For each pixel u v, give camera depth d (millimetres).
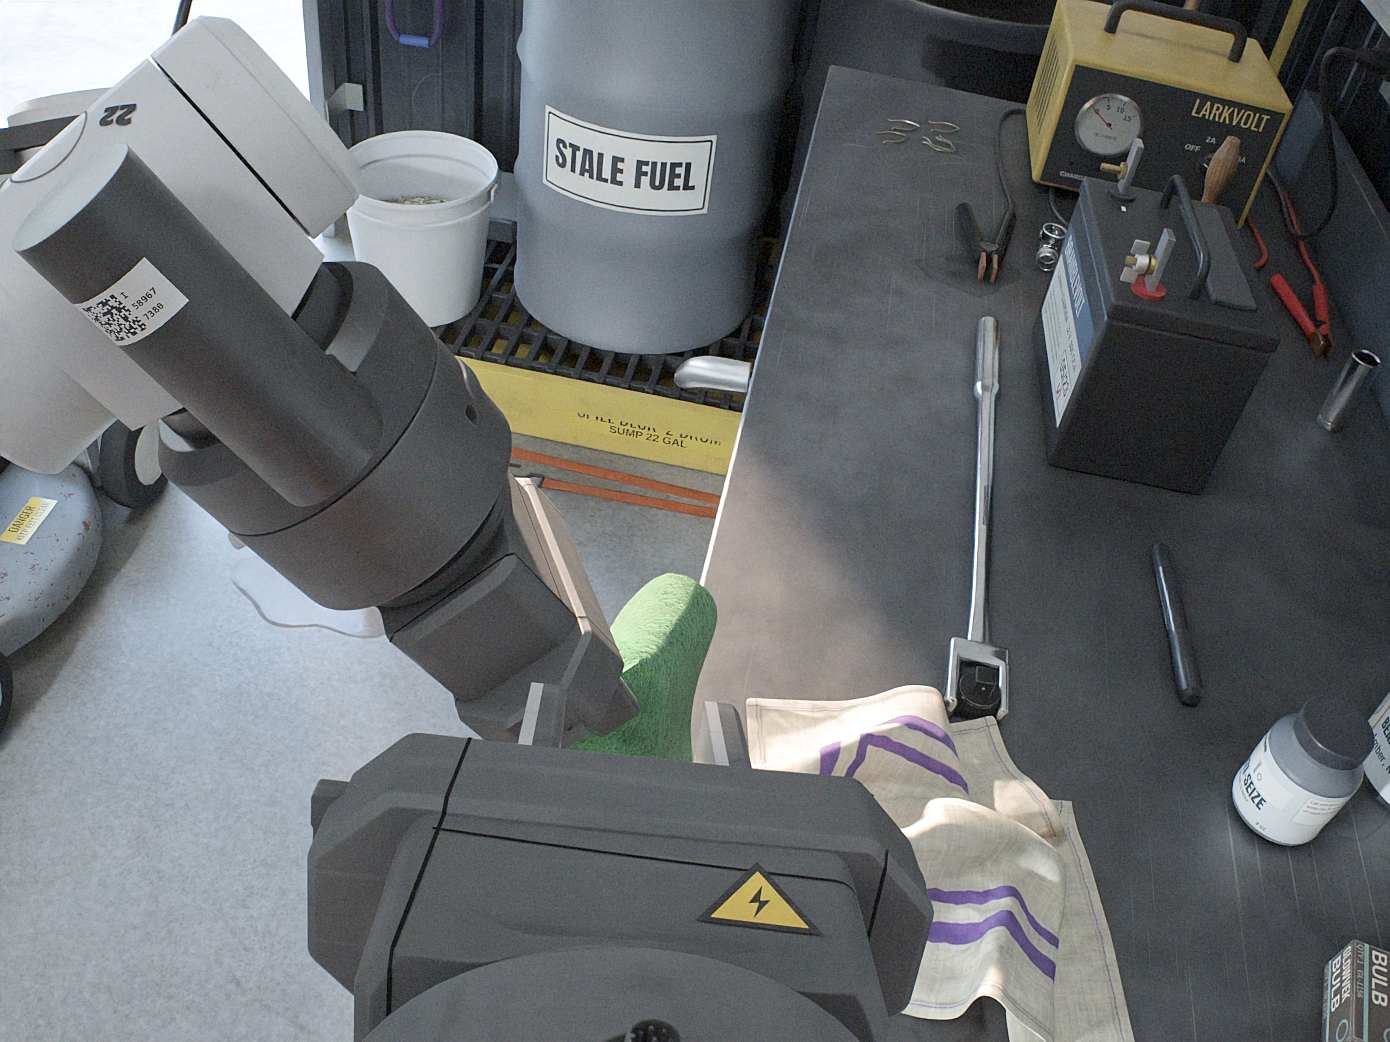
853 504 870
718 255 2080
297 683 1739
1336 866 686
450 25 2355
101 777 1581
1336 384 997
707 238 2027
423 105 2489
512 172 2565
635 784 226
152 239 249
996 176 1291
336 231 2611
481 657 387
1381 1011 582
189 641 1768
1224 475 951
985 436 918
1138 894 659
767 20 1806
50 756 1592
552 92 1882
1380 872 686
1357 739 649
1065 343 937
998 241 1152
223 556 1900
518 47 1952
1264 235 1281
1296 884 674
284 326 281
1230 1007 613
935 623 795
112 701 1672
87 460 1845
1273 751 671
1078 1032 594
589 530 2042
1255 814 690
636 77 1803
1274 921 655
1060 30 1250
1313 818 668
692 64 1793
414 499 343
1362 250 1148
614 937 185
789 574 812
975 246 1143
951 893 635
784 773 238
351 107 2494
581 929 187
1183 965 629
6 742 1598
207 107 280
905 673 760
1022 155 1341
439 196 2215
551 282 2125
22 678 1678
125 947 1414
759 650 760
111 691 1684
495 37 2358
